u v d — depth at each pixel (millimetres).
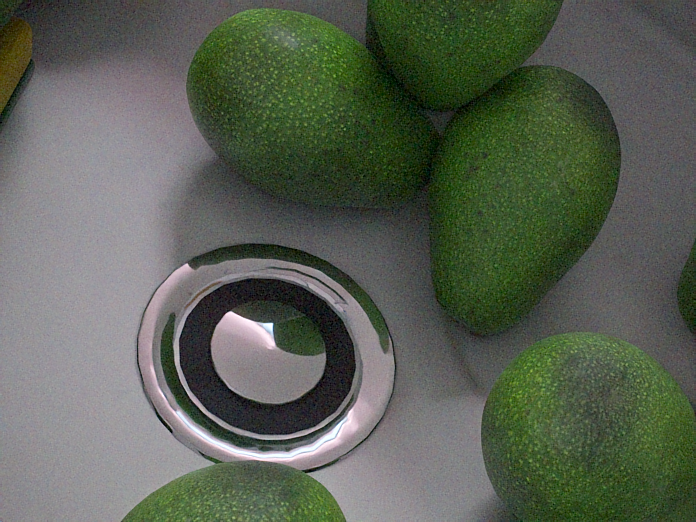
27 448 430
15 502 419
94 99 511
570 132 459
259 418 453
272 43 452
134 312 465
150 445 440
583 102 466
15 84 489
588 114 465
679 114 573
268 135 453
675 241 534
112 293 467
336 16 560
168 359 457
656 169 553
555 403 391
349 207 509
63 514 421
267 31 454
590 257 521
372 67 468
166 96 519
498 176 457
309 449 450
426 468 457
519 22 425
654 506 402
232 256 484
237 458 443
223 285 478
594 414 389
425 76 452
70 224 479
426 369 478
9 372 443
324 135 454
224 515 344
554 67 478
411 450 460
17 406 437
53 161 492
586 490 393
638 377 399
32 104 503
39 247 471
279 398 456
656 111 571
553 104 462
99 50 524
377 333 480
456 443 465
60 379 446
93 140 500
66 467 429
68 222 479
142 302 468
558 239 462
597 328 503
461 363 483
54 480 426
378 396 466
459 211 464
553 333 498
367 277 494
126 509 426
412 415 467
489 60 437
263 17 460
